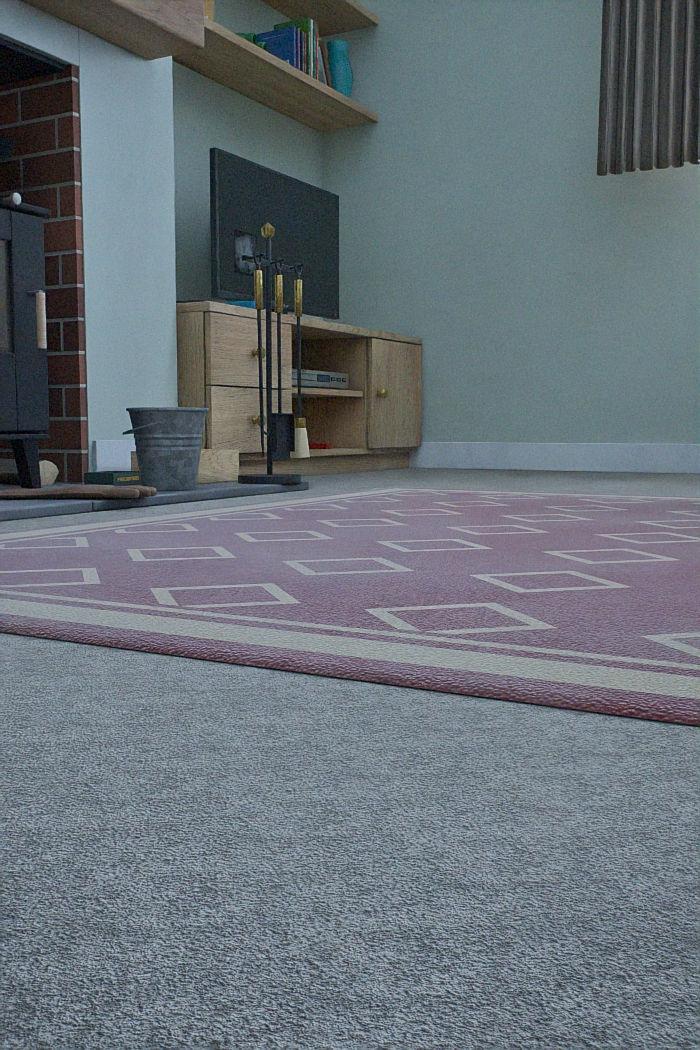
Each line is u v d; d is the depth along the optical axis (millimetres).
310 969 292
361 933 313
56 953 301
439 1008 273
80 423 2372
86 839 384
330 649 683
